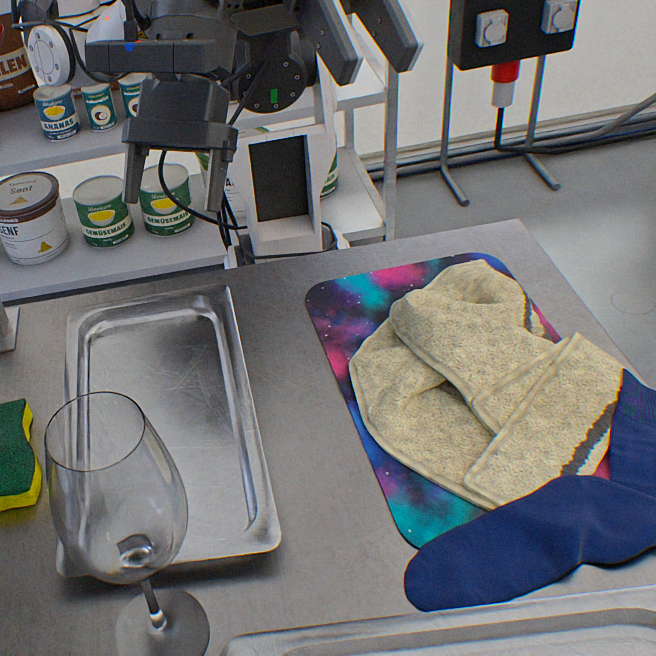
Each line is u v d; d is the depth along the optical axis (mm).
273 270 859
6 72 2098
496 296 706
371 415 665
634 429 610
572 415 618
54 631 585
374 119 2461
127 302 836
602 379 626
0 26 2031
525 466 598
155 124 780
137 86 1900
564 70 2375
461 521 584
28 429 744
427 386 659
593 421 612
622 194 2223
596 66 2368
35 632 588
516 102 2436
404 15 390
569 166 2373
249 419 678
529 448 605
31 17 975
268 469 658
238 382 714
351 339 751
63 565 604
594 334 699
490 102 2436
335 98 1091
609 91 2416
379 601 553
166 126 774
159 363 782
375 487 624
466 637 515
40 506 677
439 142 2503
